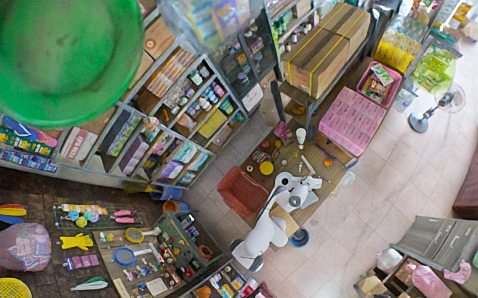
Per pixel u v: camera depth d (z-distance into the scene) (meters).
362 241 1.870
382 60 1.261
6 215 0.589
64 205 1.215
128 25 0.322
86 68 0.343
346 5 1.001
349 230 1.980
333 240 2.014
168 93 1.552
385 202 1.905
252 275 2.208
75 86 0.341
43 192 1.113
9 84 0.188
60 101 0.306
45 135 0.747
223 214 2.642
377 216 1.894
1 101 0.166
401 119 2.101
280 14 1.826
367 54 1.323
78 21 0.268
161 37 1.173
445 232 1.017
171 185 2.510
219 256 2.073
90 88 0.367
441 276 0.816
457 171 1.551
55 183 1.314
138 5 0.286
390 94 1.134
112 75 0.376
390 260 1.414
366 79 1.278
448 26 1.029
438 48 1.302
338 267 1.871
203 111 2.184
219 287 1.791
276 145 1.620
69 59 0.298
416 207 1.706
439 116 1.850
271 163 1.484
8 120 0.532
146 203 2.469
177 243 1.899
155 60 1.272
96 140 1.266
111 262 1.217
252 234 0.838
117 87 0.365
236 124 2.921
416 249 1.261
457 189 1.492
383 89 1.101
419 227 1.456
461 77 1.772
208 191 2.843
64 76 0.307
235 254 0.850
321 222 2.145
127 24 0.322
